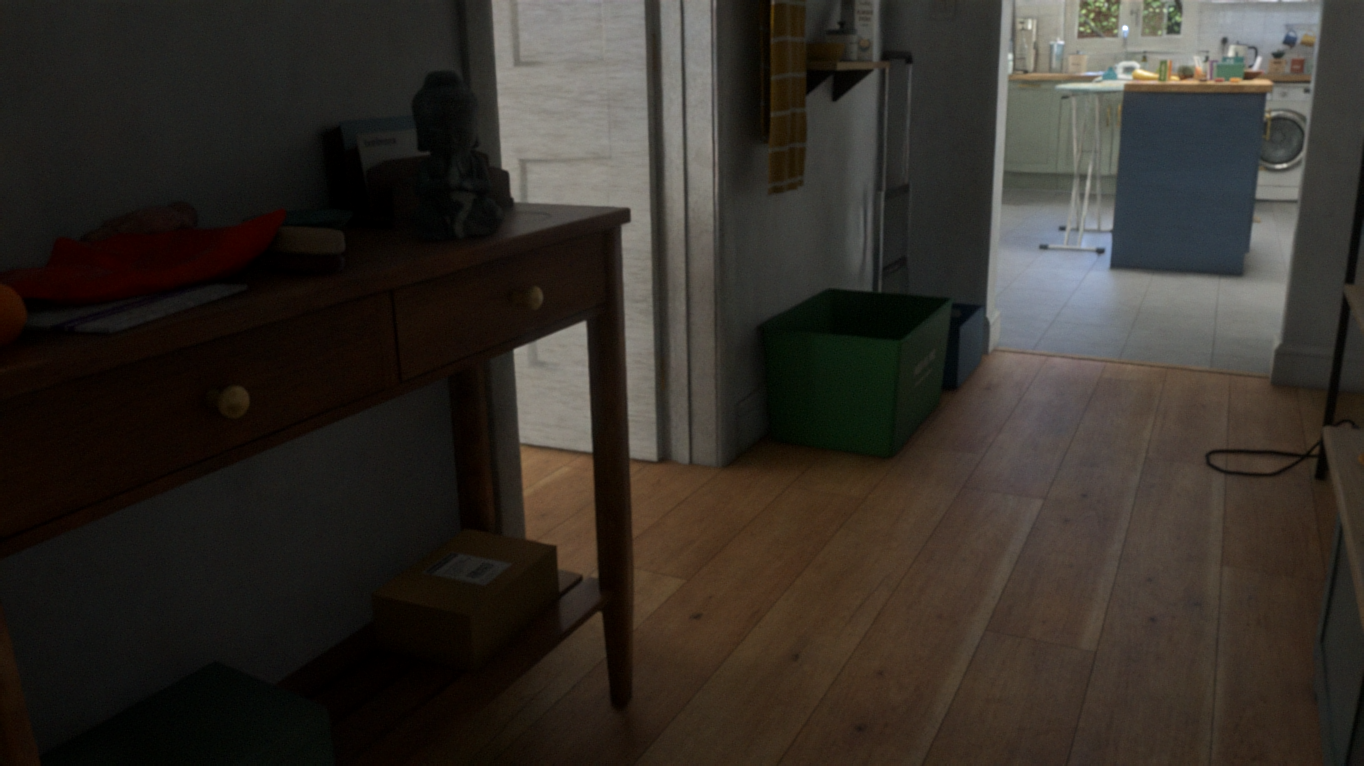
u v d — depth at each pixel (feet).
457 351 4.151
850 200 11.628
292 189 4.710
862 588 7.019
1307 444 9.370
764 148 9.368
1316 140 10.413
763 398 9.829
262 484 4.741
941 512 8.167
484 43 5.694
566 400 9.486
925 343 9.703
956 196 12.231
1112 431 9.833
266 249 3.653
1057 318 14.151
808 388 9.441
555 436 9.636
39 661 3.857
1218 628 6.381
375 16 5.037
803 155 9.353
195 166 4.244
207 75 4.243
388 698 4.637
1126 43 27.102
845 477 8.903
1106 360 12.096
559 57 8.691
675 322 8.960
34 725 3.860
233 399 3.071
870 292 10.825
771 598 6.918
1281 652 6.092
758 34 8.992
